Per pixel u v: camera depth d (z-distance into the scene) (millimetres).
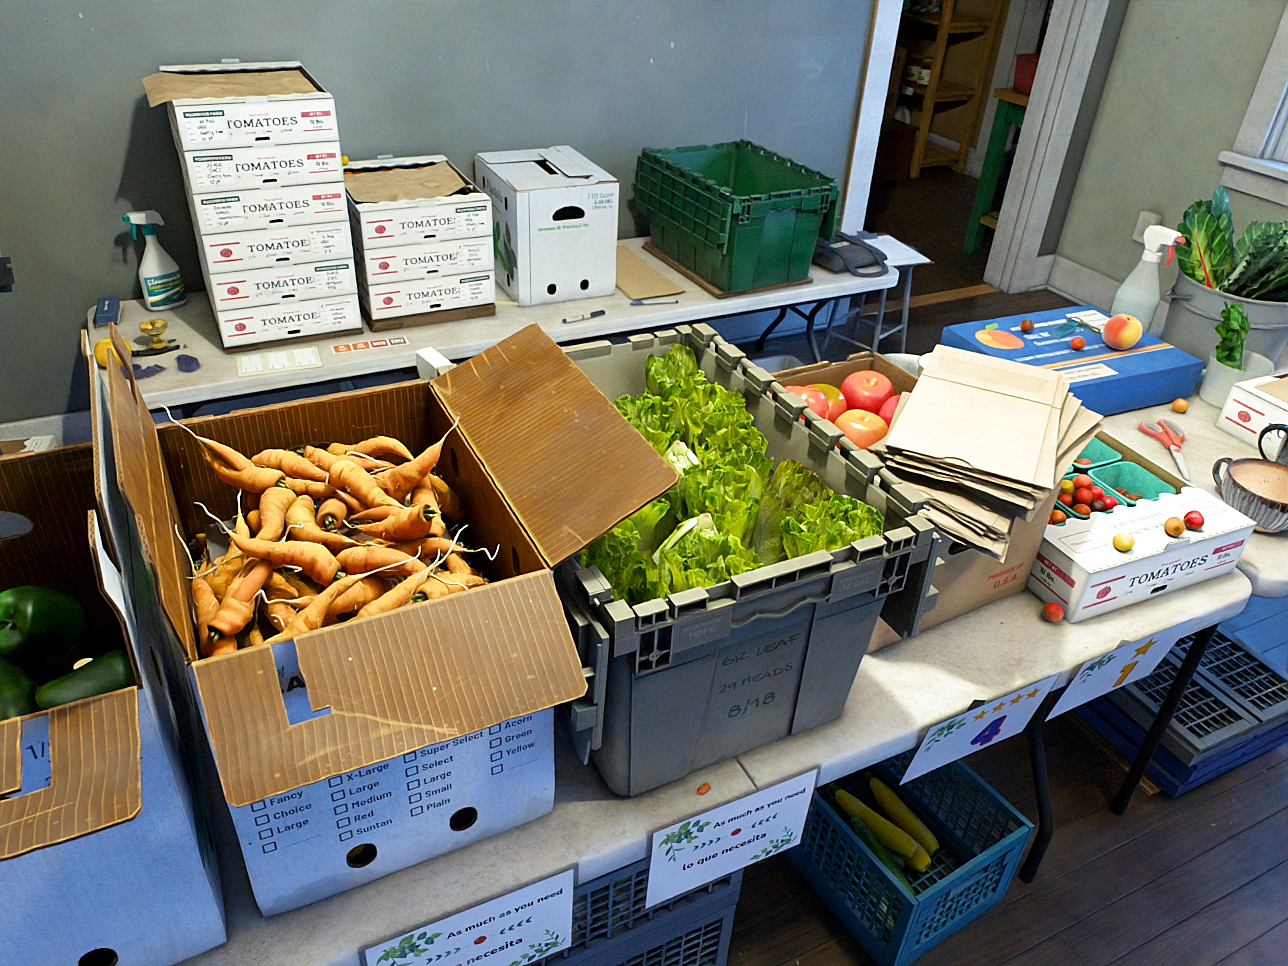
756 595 936
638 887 1387
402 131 2844
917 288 4407
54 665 1114
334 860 932
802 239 2941
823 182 2911
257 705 740
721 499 1095
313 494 1032
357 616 878
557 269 2792
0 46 2323
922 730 1194
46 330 2690
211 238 2301
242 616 905
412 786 927
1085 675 1313
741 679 1036
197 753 1021
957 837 1863
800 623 1024
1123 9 3851
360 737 747
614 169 3214
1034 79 4035
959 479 1176
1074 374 1840
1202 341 2062
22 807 635
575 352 1329
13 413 2763
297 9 2562
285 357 2467
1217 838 1953
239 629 904
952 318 4134
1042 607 1386
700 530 1047
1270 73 3410
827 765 1134
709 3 3065
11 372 2705
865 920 1703
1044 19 5750
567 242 2761
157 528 808
